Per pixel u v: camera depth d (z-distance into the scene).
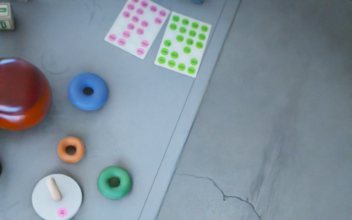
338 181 1.827
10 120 0.858
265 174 1.790
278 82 1.902
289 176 1.802
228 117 1.829
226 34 1.050
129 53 1.002
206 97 1.838
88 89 0.967
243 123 1.832
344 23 2.024
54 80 0.961
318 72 1.942
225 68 1.883
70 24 0.999
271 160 1.809
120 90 0.977
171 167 0.950
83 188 0.912
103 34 1.004
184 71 1.008
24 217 0.882
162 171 0.945
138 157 0.945
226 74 1.877
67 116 0.945
